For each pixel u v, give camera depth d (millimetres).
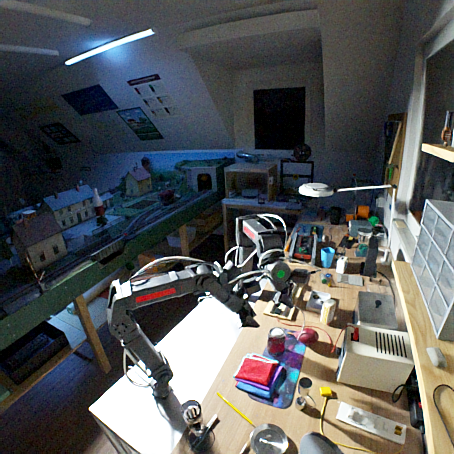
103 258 1558
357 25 1453
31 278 1312
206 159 3180
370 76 1776
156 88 2521
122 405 747
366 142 2445
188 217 2388
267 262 782
